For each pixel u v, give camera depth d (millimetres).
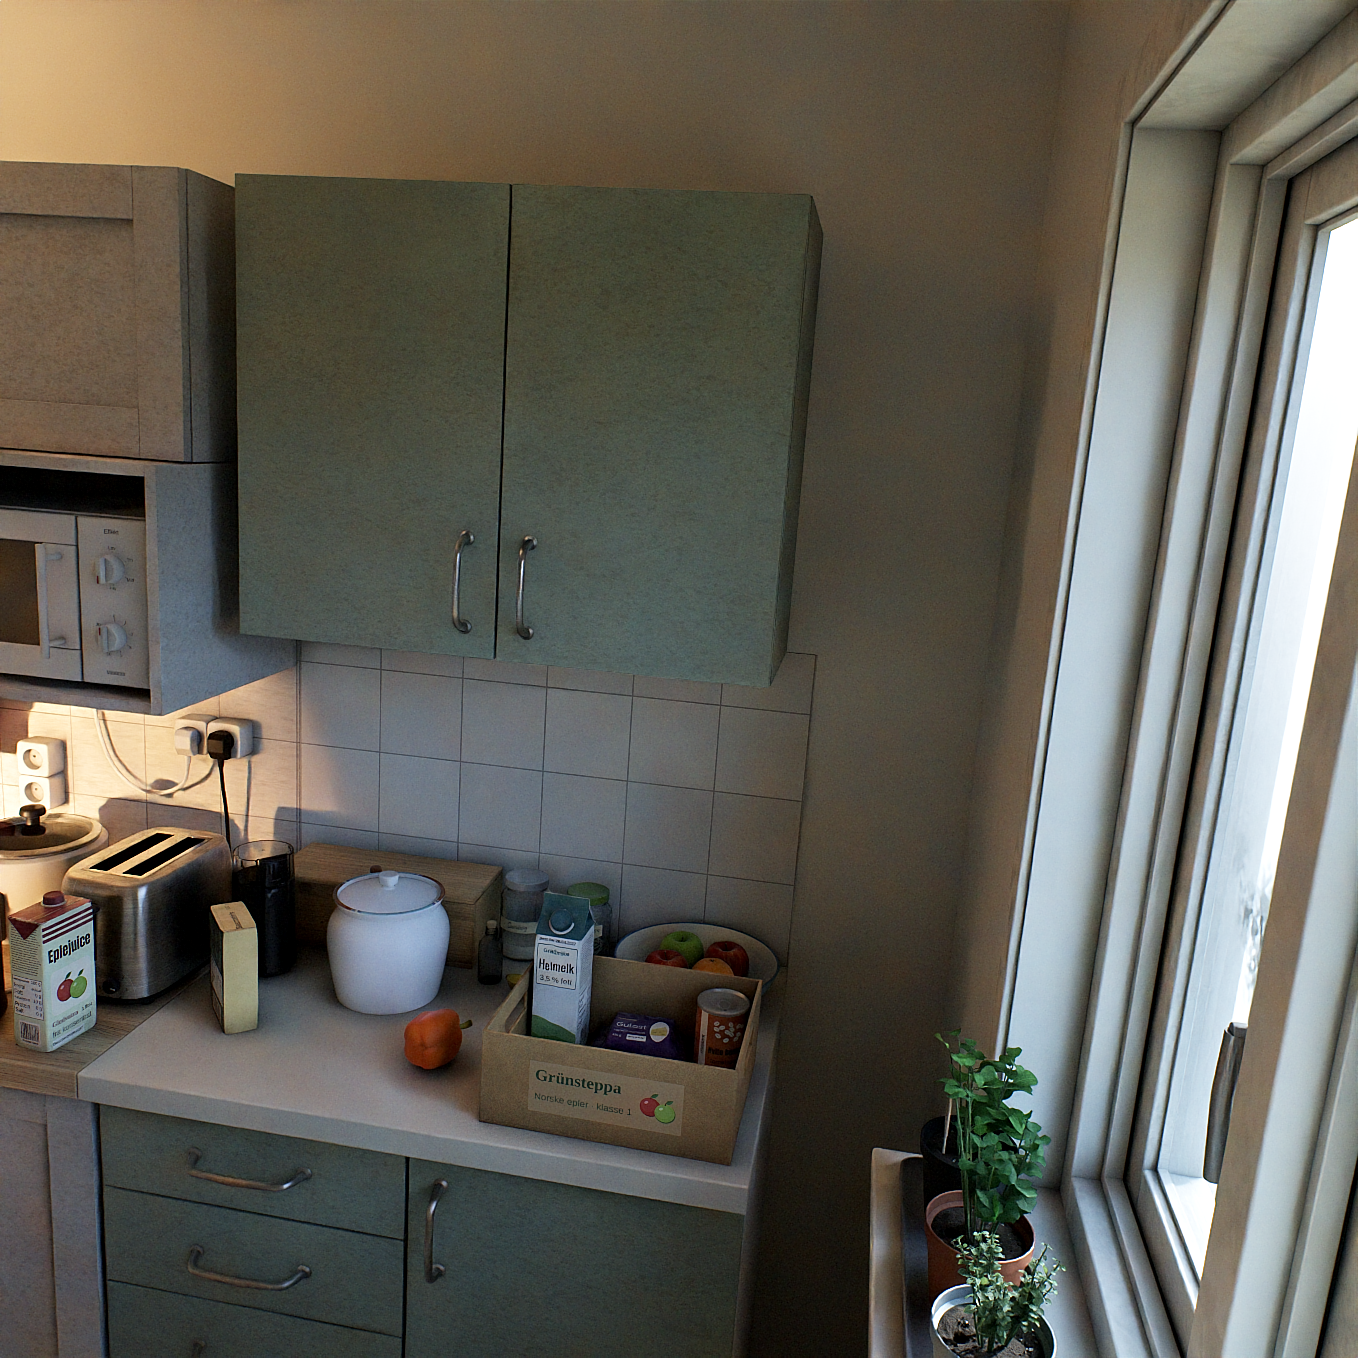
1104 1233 1143
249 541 1695
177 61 1880
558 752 1991
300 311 1615
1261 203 1014
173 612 1664
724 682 1615
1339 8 758
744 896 1984
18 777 2186
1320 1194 704
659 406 1556
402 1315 1574
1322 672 699
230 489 1778
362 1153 1532
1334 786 670
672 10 1738
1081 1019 1236
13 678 1749
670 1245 1480
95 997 1655
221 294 1702
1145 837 1150
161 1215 1608
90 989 1643
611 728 1966
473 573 1646
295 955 1870
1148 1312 1021
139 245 1605
